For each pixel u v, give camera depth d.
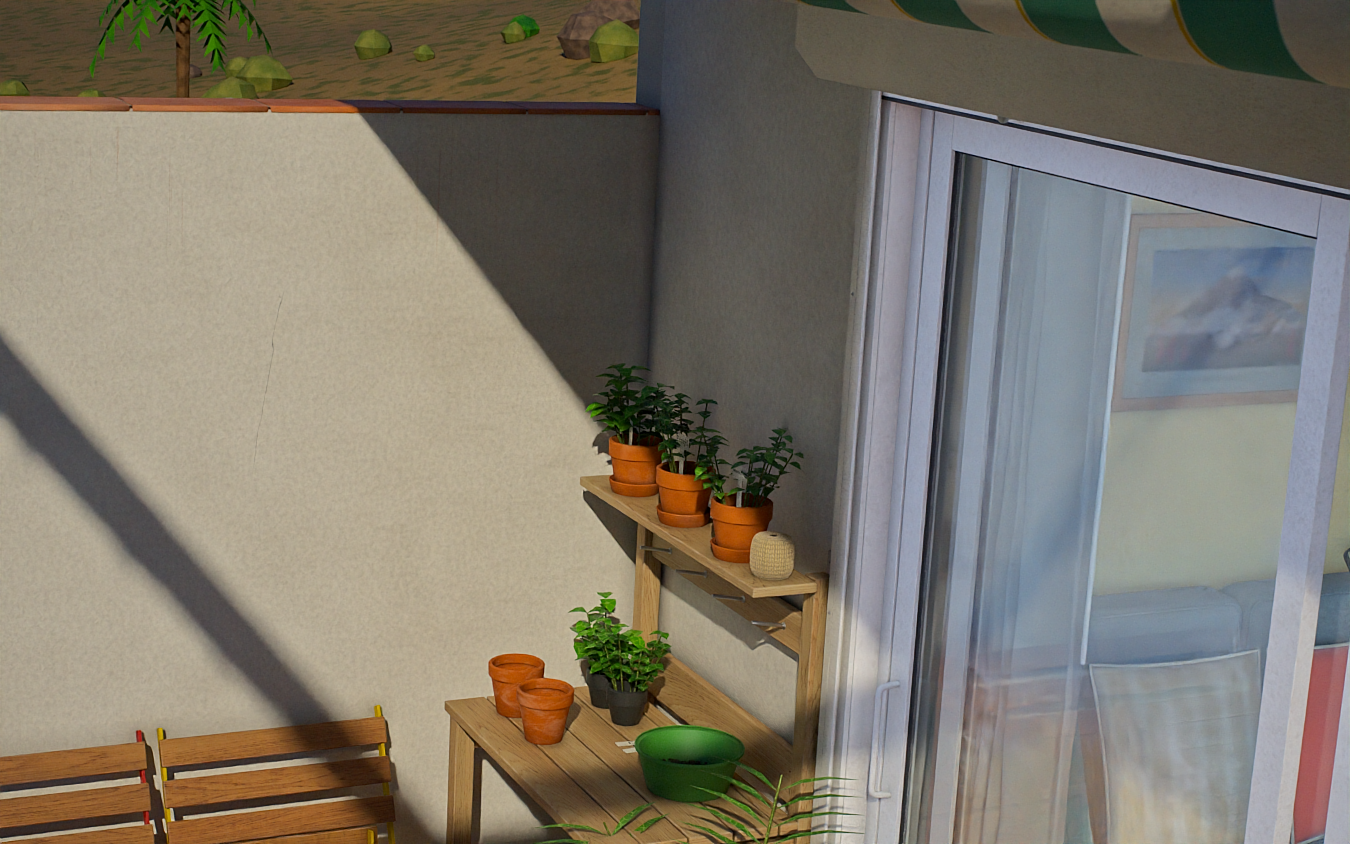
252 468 4.382
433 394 4.502
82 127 4.098
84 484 4.253
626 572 4.778
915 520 3.865
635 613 4.689
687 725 4.291
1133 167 3.273
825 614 4.015
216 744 4.435
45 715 4.327
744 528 4.046
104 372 4.219
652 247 4.625
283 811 4.463
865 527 3.919
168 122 4.159
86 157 4.113
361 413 4.448
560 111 4.471
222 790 4.423
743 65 4.228
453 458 4.552
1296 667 3.019
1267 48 1.546
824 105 3.964
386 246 4.389
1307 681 3.033
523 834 4.823
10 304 4.118
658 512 4.287
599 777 4.236
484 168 4.435
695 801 4.144
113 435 4.254
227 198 4.238
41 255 4.121
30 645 4.282
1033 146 3.494
